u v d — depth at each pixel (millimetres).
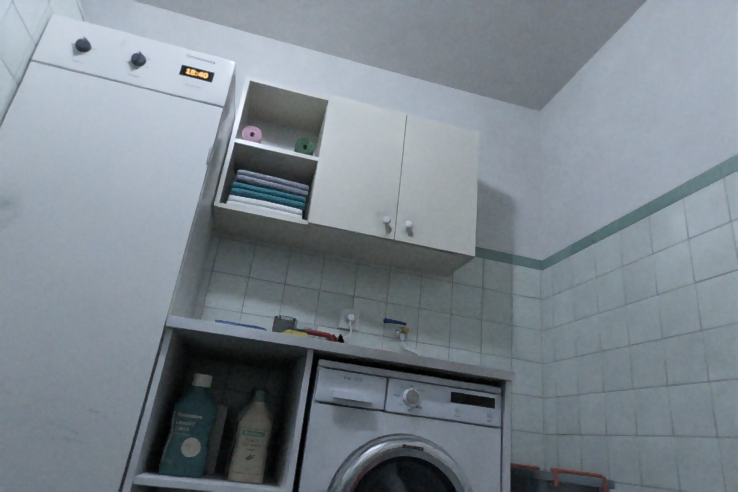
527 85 2686
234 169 2234
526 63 2542
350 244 2114
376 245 2090
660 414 1640
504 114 2795
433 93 2724
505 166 2672
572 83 2585
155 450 1572
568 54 2457
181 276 1525
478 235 2483
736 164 1550
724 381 1448
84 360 1337
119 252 1453
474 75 2661
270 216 1948
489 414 1566
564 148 2534
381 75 2680
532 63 2537
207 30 2510
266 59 2536
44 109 1545
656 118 1938
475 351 2260
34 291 1365
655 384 1682
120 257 1449
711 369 1495
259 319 2076
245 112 2223
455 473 1441
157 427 1513
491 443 1544
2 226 1402
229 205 1923
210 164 1653
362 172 2089
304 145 2116
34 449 1245
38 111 1538
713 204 1601
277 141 2391
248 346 1573
